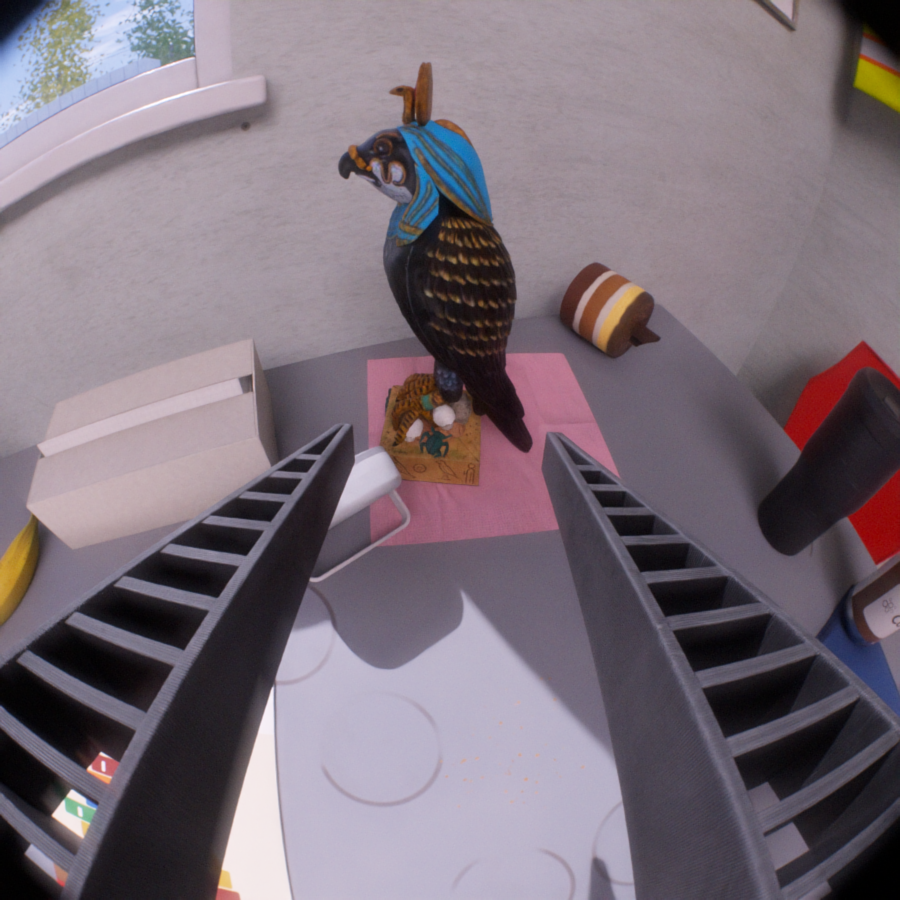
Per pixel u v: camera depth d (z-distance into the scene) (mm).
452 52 269
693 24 250
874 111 267
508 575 283
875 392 175
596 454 355
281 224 356
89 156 195
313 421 366
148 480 247
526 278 517
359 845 161
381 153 168
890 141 276
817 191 520
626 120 366
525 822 174
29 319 280
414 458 310
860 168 393
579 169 410
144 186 263
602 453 356
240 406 279
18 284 247
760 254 625
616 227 493
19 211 198
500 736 212
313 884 137
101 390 287
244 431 264
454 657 245
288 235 368
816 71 279
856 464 197
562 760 200
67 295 292
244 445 261
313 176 331
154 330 376
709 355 474
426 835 168
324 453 86
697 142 404
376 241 410
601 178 426
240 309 407
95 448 246
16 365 302
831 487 222
